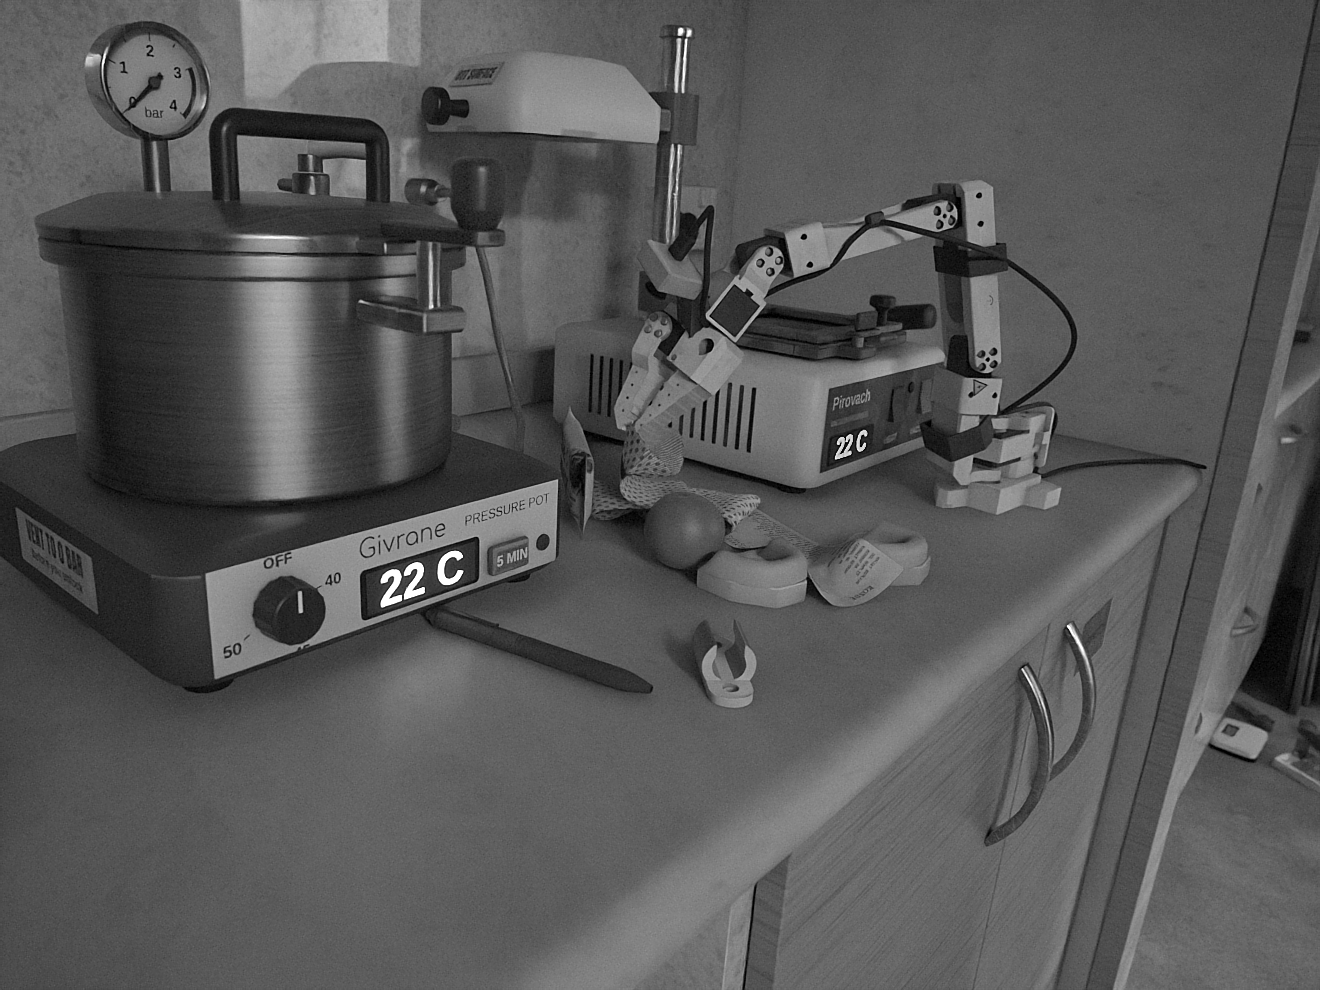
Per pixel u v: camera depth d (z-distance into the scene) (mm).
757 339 849
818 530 739
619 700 483
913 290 1169
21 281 683
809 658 537
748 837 394
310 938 322
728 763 435
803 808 421
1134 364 1028
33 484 521
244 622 452
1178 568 1039
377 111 869
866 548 638
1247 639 2073
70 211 472
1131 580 951
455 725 452
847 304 1228
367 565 499
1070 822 1009
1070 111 1018
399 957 316
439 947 322
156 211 456
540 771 422
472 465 589
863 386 826
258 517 484
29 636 508
